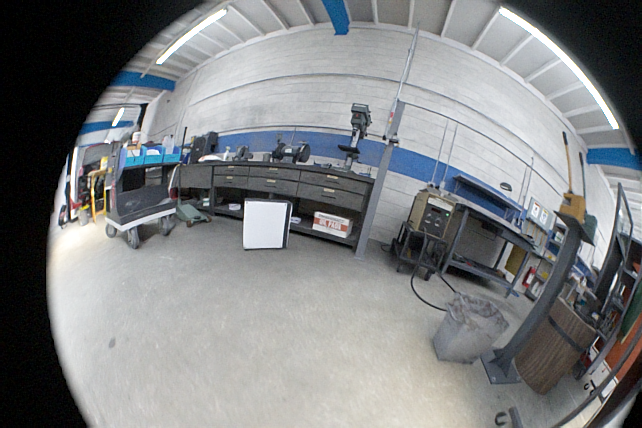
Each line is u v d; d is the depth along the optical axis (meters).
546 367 0.558
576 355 0.393
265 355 0.630
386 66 1.475
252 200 1.257
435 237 1.436
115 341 0.233
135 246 0.761
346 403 0.541
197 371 0.430
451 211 1.412
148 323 0.445
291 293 1.055
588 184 1.153
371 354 0.790
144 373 0.266
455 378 0.716
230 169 1.703
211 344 0.562
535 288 2.339
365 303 1.162
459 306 0.776
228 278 0.988
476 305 0.856
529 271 2.308
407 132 1.975
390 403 0.568
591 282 1.913
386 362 0.762
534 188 1.809
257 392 0.476
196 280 0.855
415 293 1.421
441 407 0.561
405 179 2.280
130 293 0.480
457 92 1.481
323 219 1.905
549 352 0.572
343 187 1.668
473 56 0.946
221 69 1.379
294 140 2.224
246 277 1.060
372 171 2.306
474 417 0.500
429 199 1.408
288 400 0.492
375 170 2.293
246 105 1.934
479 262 2.566
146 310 0.487
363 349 0.808
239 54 1.222
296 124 2.102
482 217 1.665
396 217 2.529
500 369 0.770
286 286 1.104
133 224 0.686
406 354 0.830
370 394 0.595
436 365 0.787
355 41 1.228
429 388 0.653
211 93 1.703
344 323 0.944
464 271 2.553
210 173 1.743
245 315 0.782
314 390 0.560
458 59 1.098
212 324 0.651
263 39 1.051
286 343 0.722
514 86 1.002
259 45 1.164
